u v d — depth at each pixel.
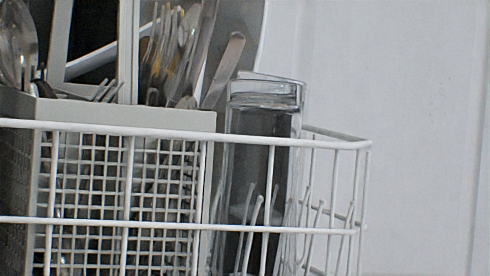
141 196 0.927
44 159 0.895
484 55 1.514
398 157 1.473
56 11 1.090
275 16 1.392
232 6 1.231
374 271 1.473
